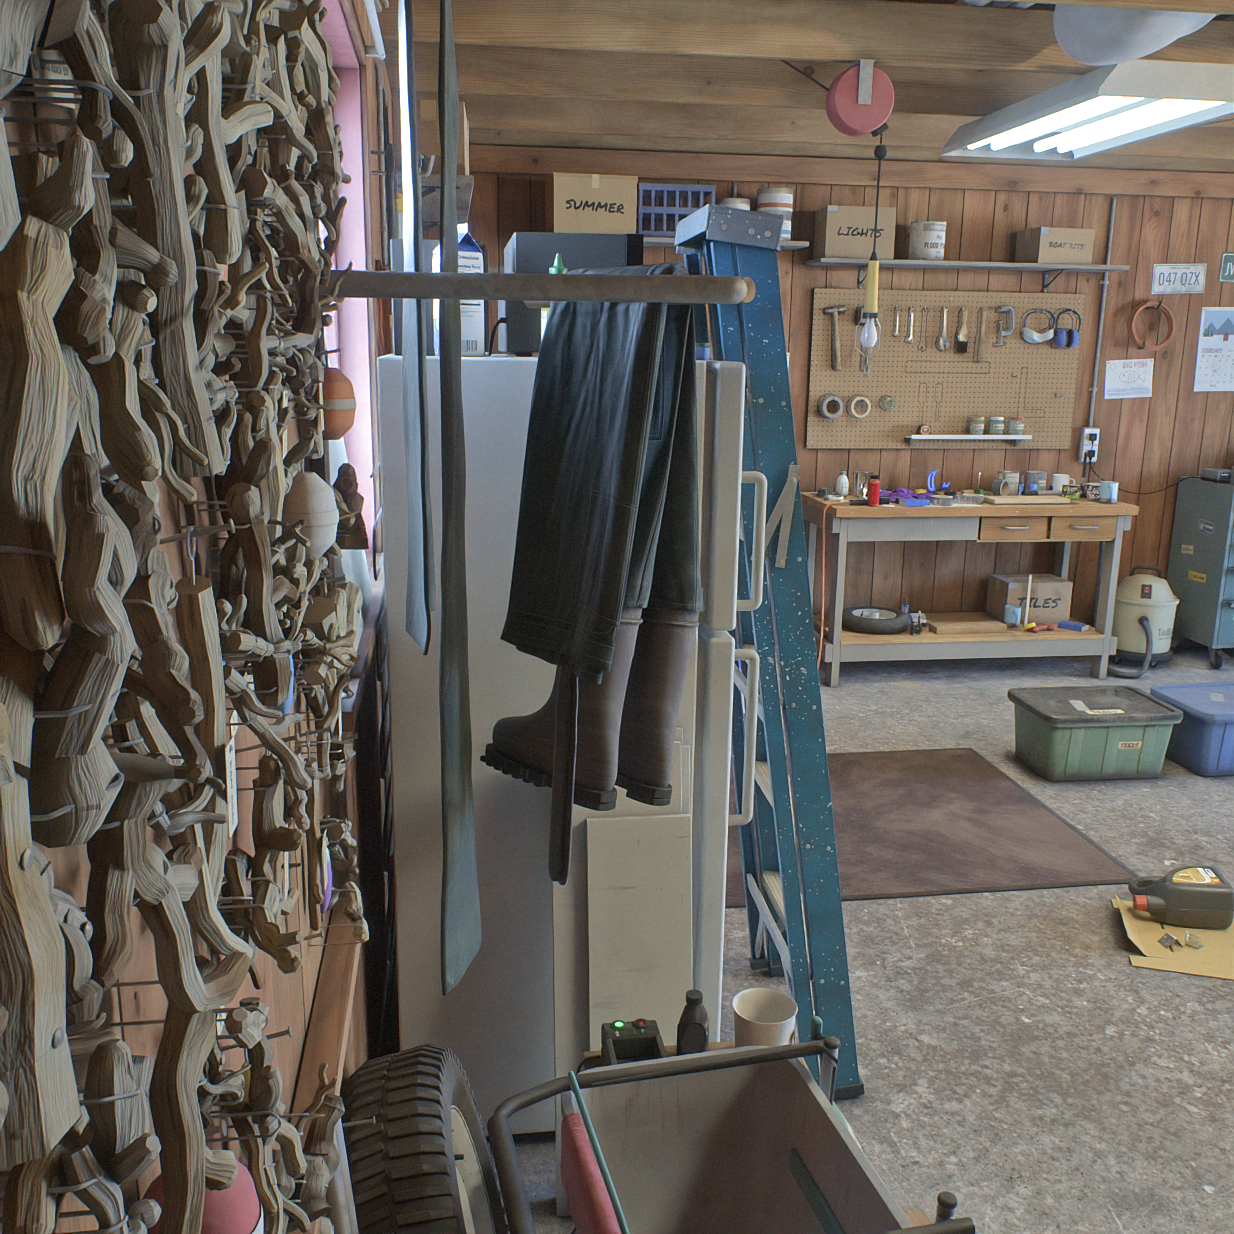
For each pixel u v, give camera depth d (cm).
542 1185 232.1
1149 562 646.8
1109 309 609.6
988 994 303.1
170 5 53.8
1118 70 368.5
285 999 125.9
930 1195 230.9
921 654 577.5
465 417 206.8
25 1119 39.2
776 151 567.3
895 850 387.8
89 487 36.5
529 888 229.7
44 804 40.1
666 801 189.6
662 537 180.6
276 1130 80.3
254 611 85.3
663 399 168.4
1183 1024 290.8
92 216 46.4
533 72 433.5
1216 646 610.4
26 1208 43.9
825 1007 255.1
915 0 569.5
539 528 177.0
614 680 180.4
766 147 566.2
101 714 39.7
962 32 379.5
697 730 228.8
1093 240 575.2
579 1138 155.2
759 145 565.5
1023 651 585.1
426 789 221.9
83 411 52.2
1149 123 423.7
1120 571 645.5
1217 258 611.6
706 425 215.0
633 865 219.3
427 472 194.5
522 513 178.7
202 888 61.6
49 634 37.3
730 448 215.0
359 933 146.3
